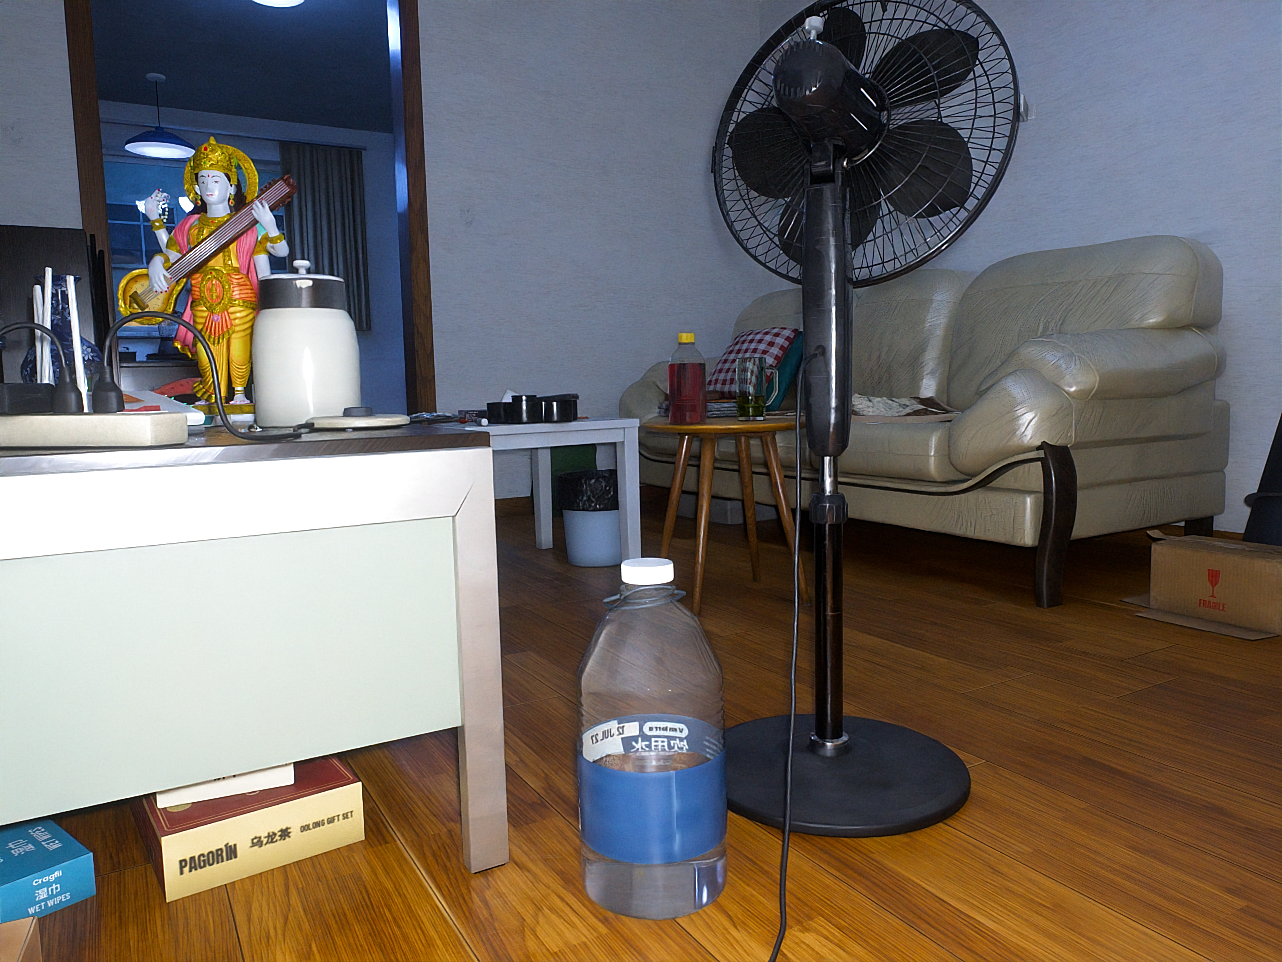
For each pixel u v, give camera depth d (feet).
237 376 5.301
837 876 3.306
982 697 5.104
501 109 12.120
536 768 4.300
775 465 7.233
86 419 2.847
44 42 9.560
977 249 10.910
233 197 5.221
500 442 7.744
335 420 3.708
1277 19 8.010
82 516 2.654
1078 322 8.374
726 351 11.653
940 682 5.370
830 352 3.852
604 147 12.925
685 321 13.830
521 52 12.201
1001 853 3.438
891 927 2.992
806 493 9.296
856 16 12.337
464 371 12.134
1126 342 7.532
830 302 3.827
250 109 21.704
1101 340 7.416
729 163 14.017
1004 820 3.692
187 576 2.842
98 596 2.724
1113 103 9.341
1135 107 9.148
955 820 3.701
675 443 11.088
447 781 4.181
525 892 3.250
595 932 3.003
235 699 2.940
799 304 11.984
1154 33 8.935
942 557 9.057
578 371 12.984
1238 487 8.563
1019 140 10.313
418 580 3.216
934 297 10.029
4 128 9.444
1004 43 3.797
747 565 8.893
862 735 4.334
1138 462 7.647
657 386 12.246
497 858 3.409
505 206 12.250
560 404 7.989
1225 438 8.304
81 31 9.695
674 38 13.365
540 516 9.923
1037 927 2.974
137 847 3.640
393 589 3.173
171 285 5.115
